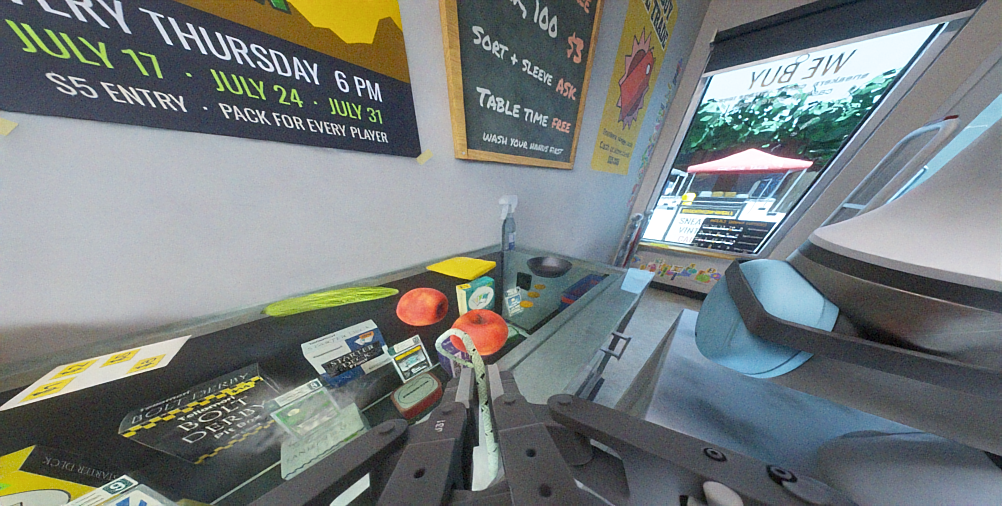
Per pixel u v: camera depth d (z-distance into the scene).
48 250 0.242
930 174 2.884
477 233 0.706
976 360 0.068
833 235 0.094
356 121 0.379
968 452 0.116
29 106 0.207
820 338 0.085
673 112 1.550
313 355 0.410
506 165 0.672
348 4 0.319
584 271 1.724
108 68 0.225
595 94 0.846
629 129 1.202
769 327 0.094
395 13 0.357
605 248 1.881
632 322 1.605
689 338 0.292
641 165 1.622
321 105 0.342
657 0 0.875
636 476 0.051
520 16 0.499
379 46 0.360
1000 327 0.063
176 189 0.283
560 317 0.378
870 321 0.082
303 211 0.381
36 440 0.276
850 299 0.085
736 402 0.205
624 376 1.148
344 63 0.340
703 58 1.365
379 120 0.401
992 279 0.061
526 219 0.867
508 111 0.583
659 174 1.748
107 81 0.227
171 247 0.299
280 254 0.383
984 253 0.064
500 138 0.602
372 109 0.388
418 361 0.498
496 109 0.555
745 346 0.104
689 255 1.846
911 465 0.125
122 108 0.238
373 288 0.383
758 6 1.174
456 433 0.062
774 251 1.517
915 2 0.931
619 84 0.936
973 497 0.107
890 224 0.081
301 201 0.374
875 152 1.135
